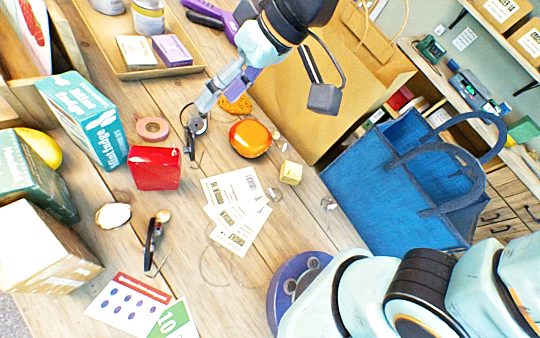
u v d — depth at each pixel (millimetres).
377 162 456
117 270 341
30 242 215
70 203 334
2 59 349
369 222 533
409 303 196
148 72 488
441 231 410
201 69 573
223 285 393
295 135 580
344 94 433
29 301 290
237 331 372
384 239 517
